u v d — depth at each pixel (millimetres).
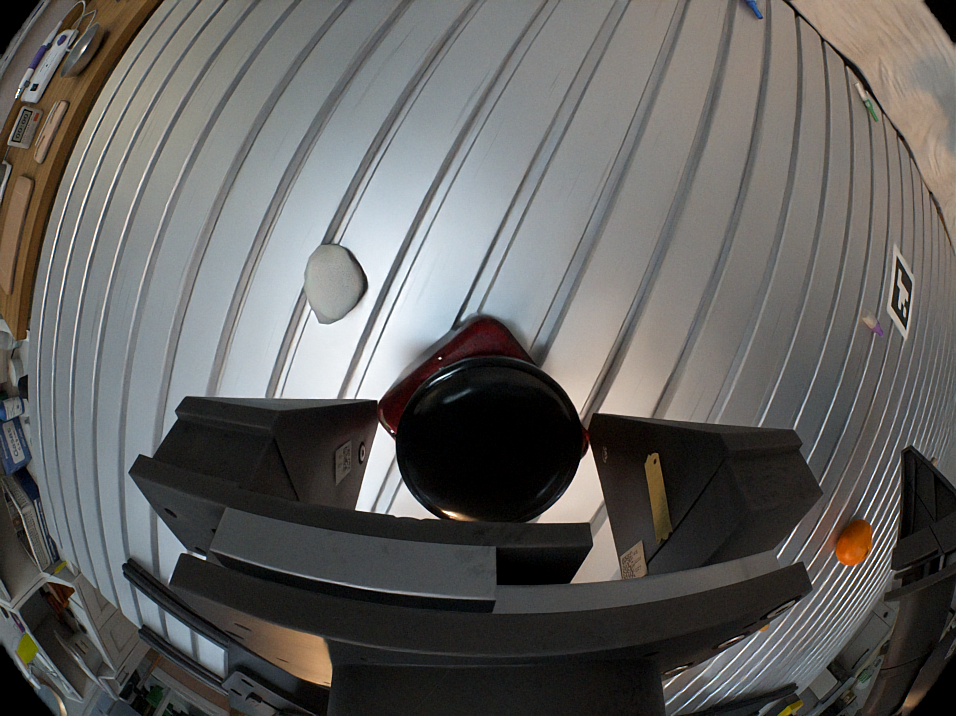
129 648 658
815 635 316
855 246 234
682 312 233
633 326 237
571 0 200
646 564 94
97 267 204
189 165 207
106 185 195
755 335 238
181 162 201
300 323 234
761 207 226
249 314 219
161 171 200
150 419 223
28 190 210
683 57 209
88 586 501
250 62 200
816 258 234
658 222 225
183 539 59
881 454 271
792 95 214
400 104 213
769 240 230
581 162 218
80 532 233
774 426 249
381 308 235
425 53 203
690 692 298
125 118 187
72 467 224
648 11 202
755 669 307
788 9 197
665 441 96
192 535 56
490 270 236
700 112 215
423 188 216
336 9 195
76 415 218
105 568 240
